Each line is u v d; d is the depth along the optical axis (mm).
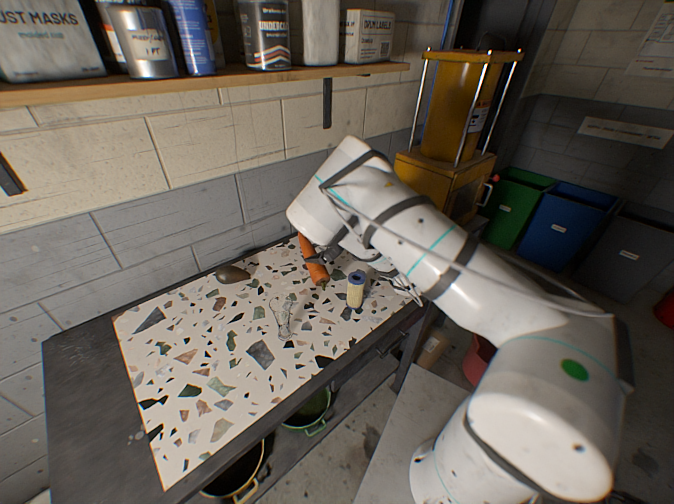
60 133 629
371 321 858
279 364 744
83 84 463
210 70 573
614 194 2211
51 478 551
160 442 600
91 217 743
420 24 1146
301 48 714
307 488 1251
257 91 860
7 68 438
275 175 1048
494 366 325
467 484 394
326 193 429
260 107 889
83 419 635
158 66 506
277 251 1124
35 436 936
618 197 2200
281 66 647
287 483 1264
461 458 389
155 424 627
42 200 664
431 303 1128
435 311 2058
